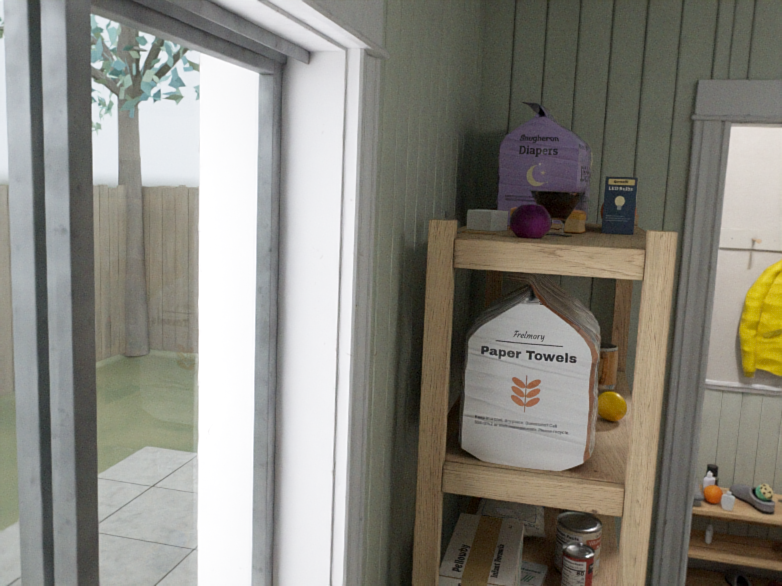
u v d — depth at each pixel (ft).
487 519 5.387
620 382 6.397
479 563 4.755
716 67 6.538
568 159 5.504
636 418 4.027
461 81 5.951
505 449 4.383
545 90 6.917
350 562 3.584
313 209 3.226
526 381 4.299
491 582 4.536
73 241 1.790
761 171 11.219
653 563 7.150
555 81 6.886
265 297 3.234
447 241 4.162
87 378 1.880
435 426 4.314
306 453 3.380
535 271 4.082
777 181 11.182
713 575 11.778
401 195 4.263
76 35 1.747
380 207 3.839
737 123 6.560
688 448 6.935
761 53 6.436
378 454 4.173
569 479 4.219
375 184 3.437
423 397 4.310
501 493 4.287
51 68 1.737
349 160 3.176
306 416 3.357
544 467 4.340
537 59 6.897
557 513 6.843
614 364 6.037
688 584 11.477
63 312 1.812
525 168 5.601
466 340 4.439
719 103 6.500
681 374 6.870
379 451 4.191
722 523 12.002
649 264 3.912
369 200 3.391
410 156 4.415
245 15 2.486
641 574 4.126
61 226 1.783
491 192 7.156
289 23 2.587
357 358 3.444
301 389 3.346
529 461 4.356
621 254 3.959
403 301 4.512
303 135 3.195
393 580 4.813
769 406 11.607
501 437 4.381
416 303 4.879
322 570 3.434
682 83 6.622
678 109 6.657
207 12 2.294
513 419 4.348
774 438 11.648
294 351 3.332
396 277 4.289
